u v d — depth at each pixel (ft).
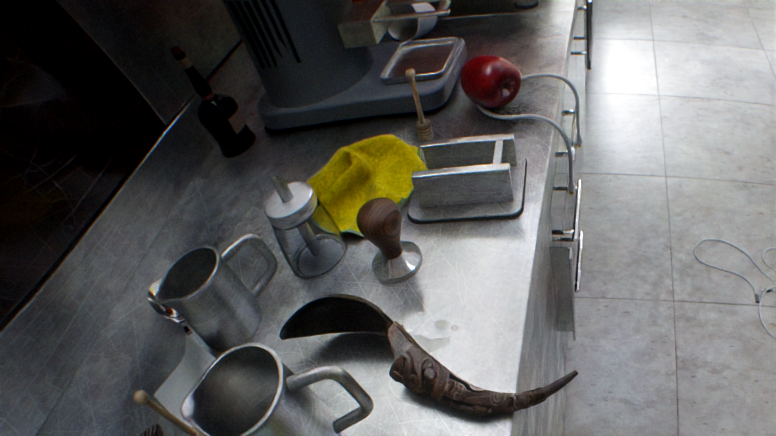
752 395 4.853
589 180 6.283
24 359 1.522
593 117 6.942
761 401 4.821
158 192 2.017
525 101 2.309
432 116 2.290
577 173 5.060
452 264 1.829
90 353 1.735
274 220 1.579
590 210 6.028
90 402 1.624
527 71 2.453
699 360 5.044
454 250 1.861
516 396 1.532
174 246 1.995
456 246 1.870
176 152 2.090
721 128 6.790
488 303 1.742
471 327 1.699
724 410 4.792
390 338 1.542
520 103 2.302
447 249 1.865
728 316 5.275
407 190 2.007
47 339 1.586
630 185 6.221
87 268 1.712
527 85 2.382
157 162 1.989
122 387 1.650
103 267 1.779
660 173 6.321
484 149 1.953
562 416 3.870
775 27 8.486
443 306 1.744
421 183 1.839
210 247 1.529
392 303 1.760
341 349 1.680
